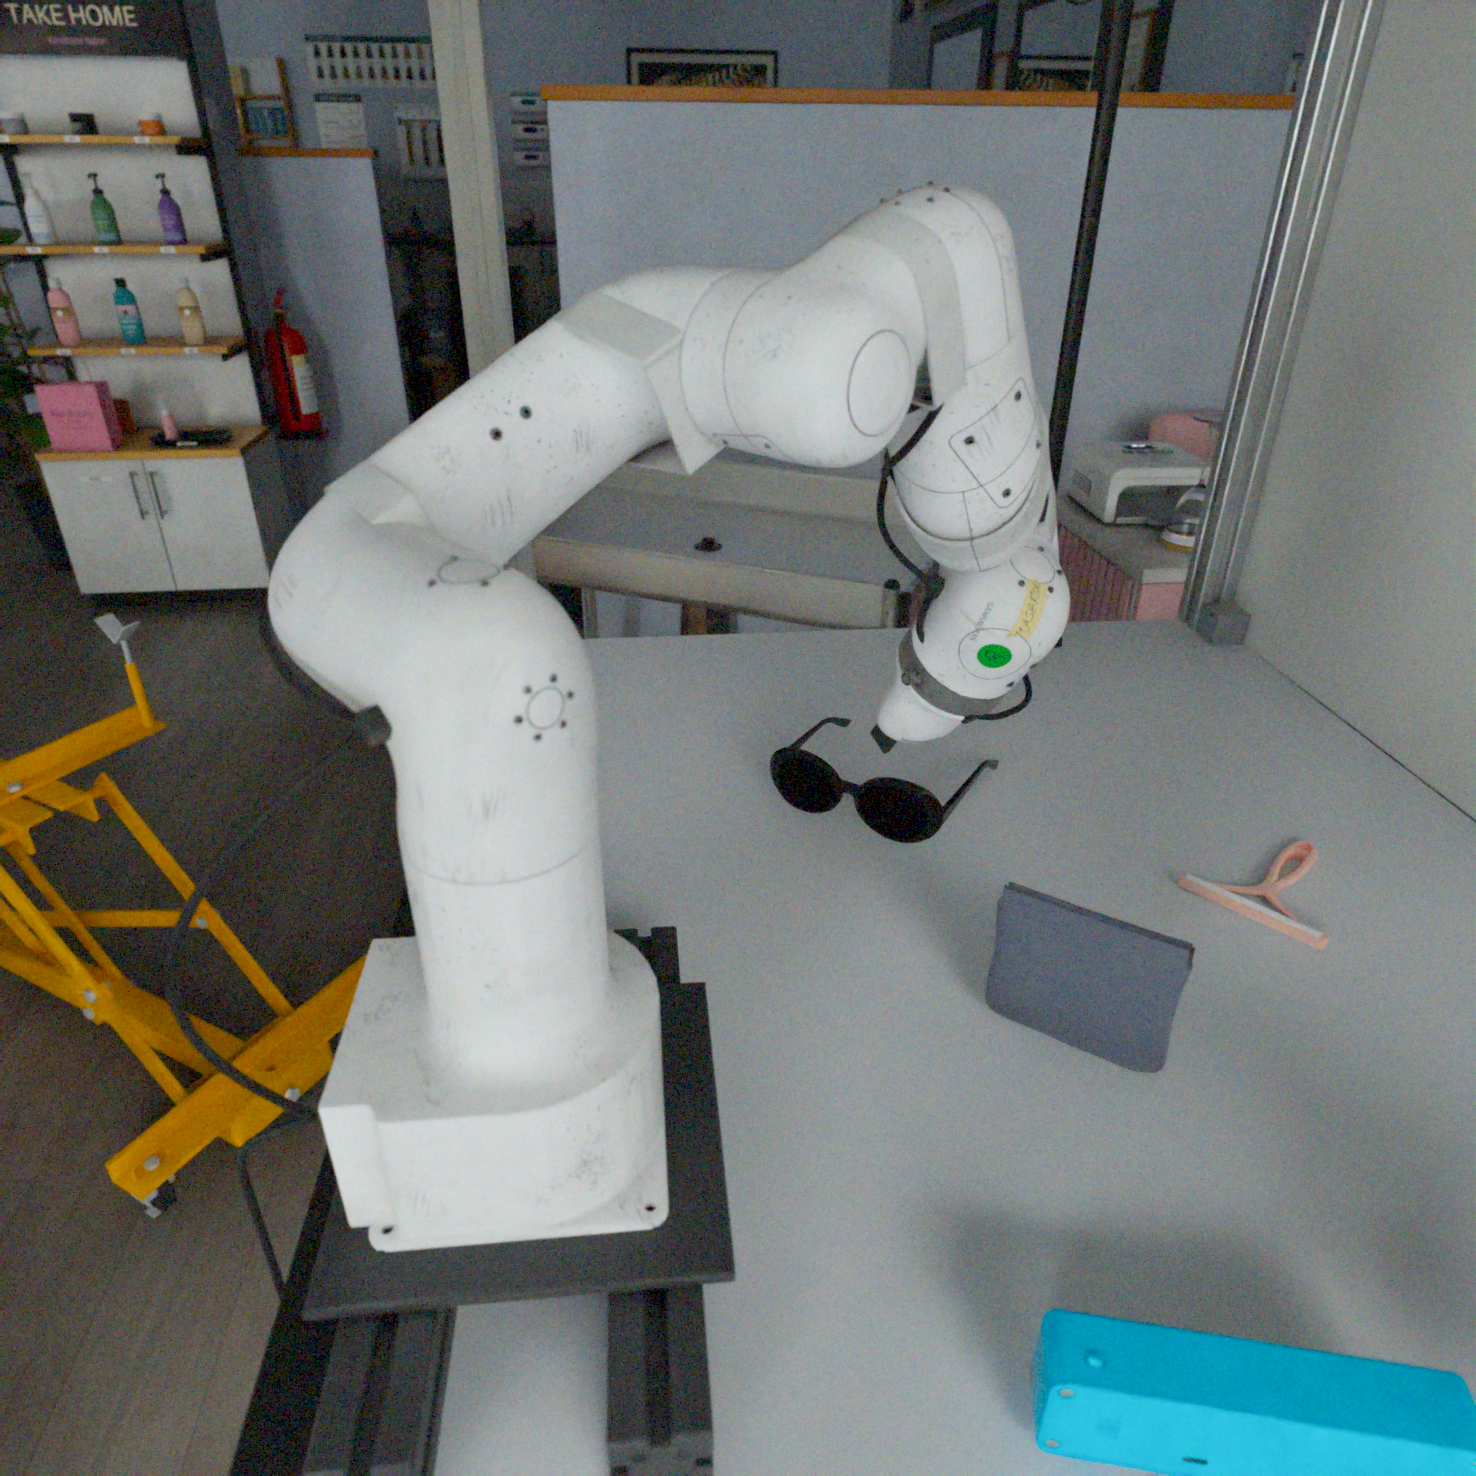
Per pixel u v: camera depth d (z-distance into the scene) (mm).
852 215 2335
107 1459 1212
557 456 484
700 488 2268
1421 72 842
